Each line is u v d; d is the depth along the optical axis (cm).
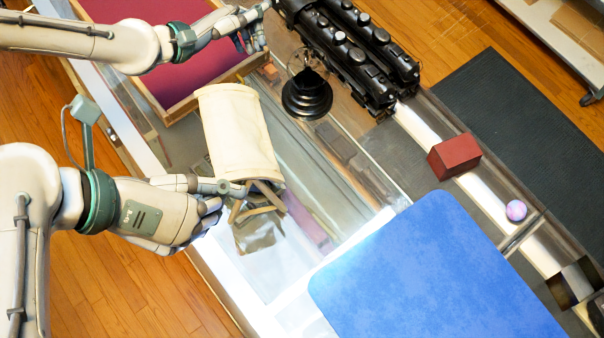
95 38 67.1
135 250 182.5
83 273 178.1
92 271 178.6
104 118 158.3
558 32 212.7
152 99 93.1
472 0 239.9
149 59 71.7
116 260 180.7
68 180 46.8
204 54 100.7
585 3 216.0
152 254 182.1
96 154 199.2
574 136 206.9
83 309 172.4
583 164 201.1
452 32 230.1
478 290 81.8
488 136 205.7
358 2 236.6
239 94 79.9
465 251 84.7
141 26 71.0
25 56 220.8
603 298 77.3
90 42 66.8
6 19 58.5
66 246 182.3
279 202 83.6
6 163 42.1
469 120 208.7
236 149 74.5
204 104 78.0
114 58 69.7
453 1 239.0
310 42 97.1
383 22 231.5
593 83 201.2
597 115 212.6
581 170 199.9
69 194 46.3
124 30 69.8
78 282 176.6
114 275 178.2
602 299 77.3
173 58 77.1
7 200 38.8
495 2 240.0
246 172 72.9
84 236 184.2
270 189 80.0
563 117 211.0
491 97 214.0
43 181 42.6
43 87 213.2
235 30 80.4
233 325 171.9
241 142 75.2
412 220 87.0
